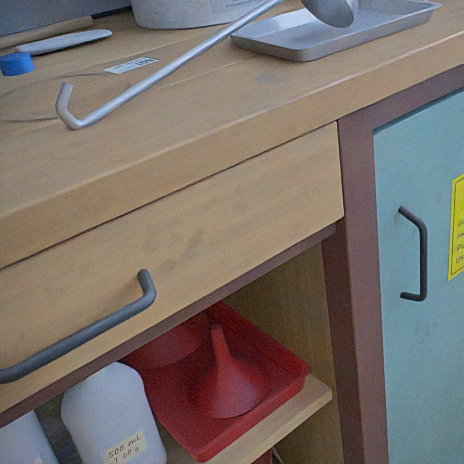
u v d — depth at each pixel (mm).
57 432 726
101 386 575
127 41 690
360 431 738
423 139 641
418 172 655
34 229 357
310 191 522
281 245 519
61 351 365
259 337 803
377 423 755
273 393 742
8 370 350
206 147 421
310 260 753
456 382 900
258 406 691
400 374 775
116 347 460
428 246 719
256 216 488
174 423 717
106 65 605
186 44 648
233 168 457
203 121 438
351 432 758
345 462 808
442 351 835
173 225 435
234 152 440
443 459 962
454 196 721
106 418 582
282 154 485
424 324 775
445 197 709
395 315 719
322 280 751
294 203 513
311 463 1028
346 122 536
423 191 673
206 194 446
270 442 692
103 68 596
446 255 755
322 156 518
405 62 538
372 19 657
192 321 843
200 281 470
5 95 546
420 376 814
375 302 662
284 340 906
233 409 714
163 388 768
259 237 498
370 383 711
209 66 564
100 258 403
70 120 441
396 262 683
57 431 727
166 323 486
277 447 1121
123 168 384
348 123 538
